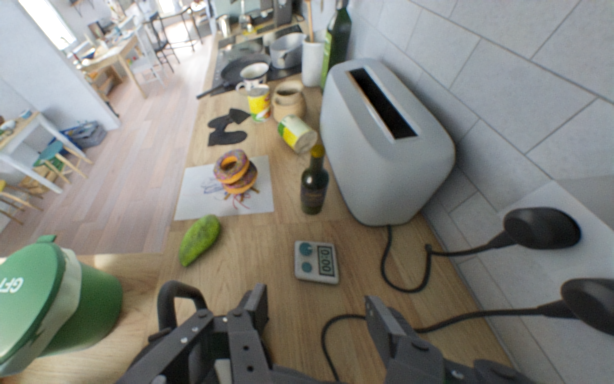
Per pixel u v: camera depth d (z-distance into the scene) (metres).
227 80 0.995
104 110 2.953
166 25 6.571
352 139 0.377
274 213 0.509
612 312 0.143
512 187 0.250
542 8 0.204
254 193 0.562
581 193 0.170
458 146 0.315
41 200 2.597
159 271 0.509
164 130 2.715
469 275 0.324
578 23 0.183
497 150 0.261
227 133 0.753
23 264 0.375
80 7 3.973
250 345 0.076
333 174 0.524
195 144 0.780
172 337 0.091
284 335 0.362
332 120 0.474
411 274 0.360
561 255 0.182
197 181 0.656
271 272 0.430
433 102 0.352
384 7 0.452
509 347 0.277
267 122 0.729
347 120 0.392
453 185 0.333
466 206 0.314
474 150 0.291
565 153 0.201
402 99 0.364
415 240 0.388
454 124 0.317
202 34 4.819
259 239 0.481
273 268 0.434
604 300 0.146
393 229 0.410
